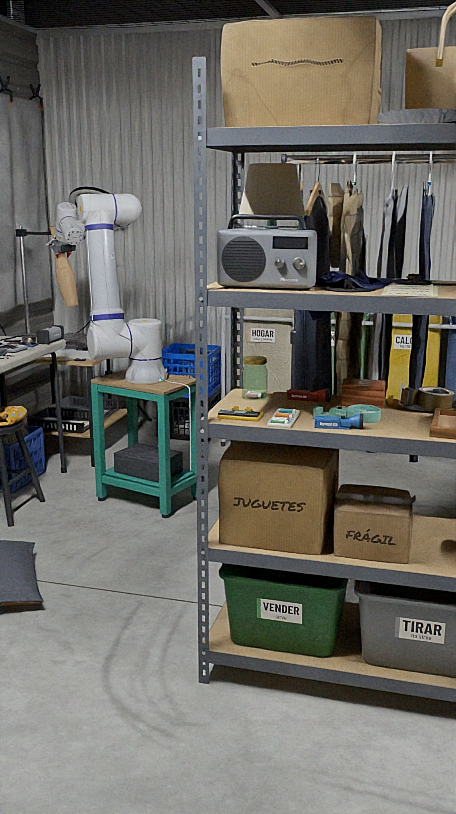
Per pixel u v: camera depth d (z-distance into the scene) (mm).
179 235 4977
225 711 2353
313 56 1983
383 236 2494
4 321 4775
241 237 2126
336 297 2068
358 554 2277
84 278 5229
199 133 2051
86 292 5251
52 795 2027
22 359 3737
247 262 2138
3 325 4772
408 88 2163
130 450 3918
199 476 2303
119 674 2532
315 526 2281
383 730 2272
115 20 4841
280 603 2382
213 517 3743
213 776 2093
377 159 2659
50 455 4609
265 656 2421
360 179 4615
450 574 2196
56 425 4467
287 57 1999
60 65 4891
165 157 4867
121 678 2511
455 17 4272
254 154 4732
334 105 2003
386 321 2760
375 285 2248
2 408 3760
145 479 3811
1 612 2901
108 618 2862
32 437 4162
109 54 4795
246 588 2396
